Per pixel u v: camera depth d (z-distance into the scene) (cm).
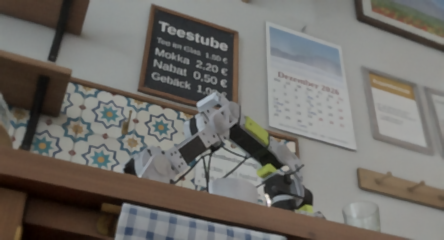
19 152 71.1
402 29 235.2
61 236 83.5
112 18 175.4
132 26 176.9
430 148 199.6
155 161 100.2
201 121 117.8
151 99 161.1
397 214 176.3
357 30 225.8
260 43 197.1
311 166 173.3
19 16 159.7
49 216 72.6
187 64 176.0
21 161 70.5
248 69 186.9
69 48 161.8
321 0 227.8
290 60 196.9
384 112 202.0
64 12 156.8
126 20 177.3
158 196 75.5
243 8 204.5
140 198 74.2
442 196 184.5
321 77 198.4
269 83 185.7
